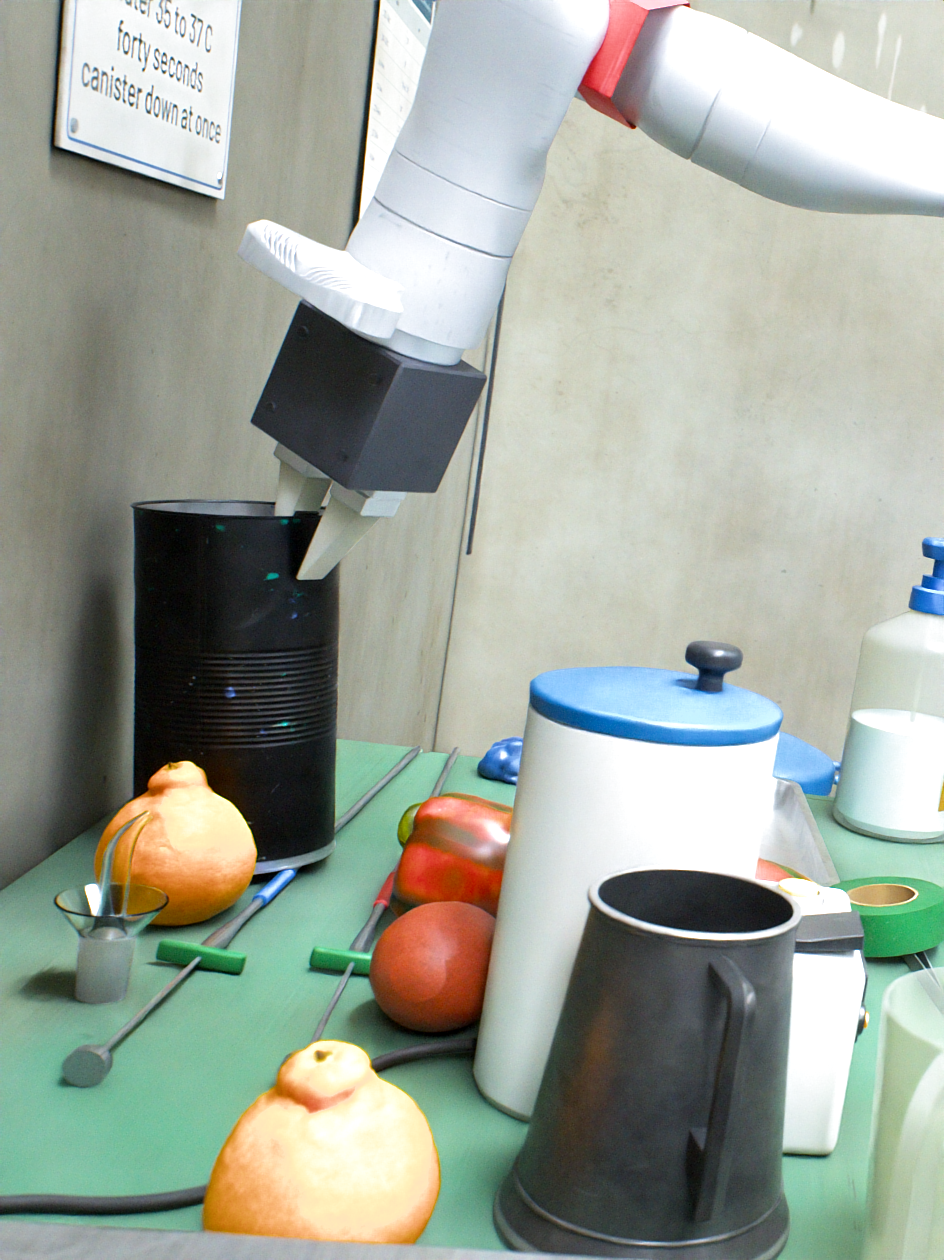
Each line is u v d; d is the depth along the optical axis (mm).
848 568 2237
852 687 2265
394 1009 715
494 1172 629
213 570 853
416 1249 432
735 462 2196
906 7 2126
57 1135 612
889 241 2172
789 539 2221
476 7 752
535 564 2188
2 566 778
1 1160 591
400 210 795
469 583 2182
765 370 2180
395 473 843
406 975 708
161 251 920
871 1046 800
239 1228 516
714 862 666
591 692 661
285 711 880
